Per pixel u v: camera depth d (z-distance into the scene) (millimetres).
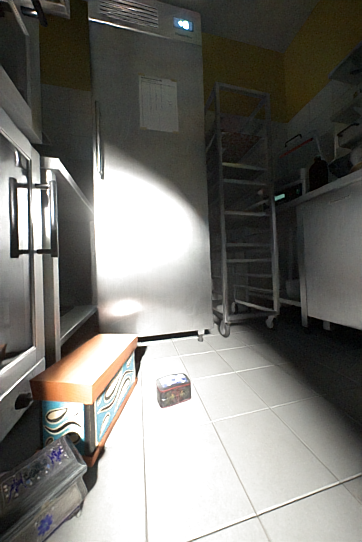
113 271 890
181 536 299
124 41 927
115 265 892
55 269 657
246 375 728
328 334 1068
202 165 1005
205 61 1742
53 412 427
